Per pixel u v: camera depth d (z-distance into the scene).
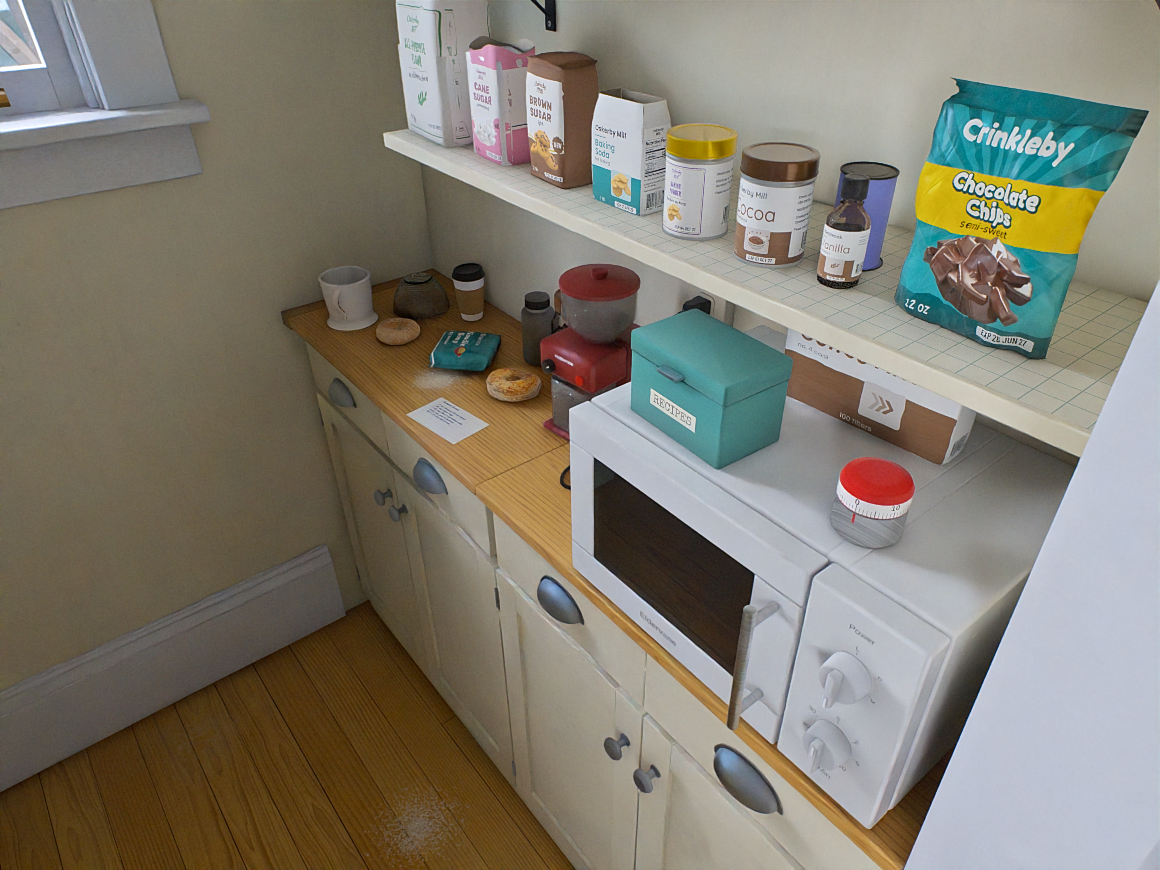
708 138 0.815
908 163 0.864
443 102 1.129
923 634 0.620
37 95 1.314
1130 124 0.546
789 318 0.731
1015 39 0.741
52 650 1.707
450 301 1.718
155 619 1.829
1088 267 0.762
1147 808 0.497
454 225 1.717
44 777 1.792
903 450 0.817
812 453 0.813
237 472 1.792
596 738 1.250
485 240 1.637
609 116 0.904
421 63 1.135
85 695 1.784
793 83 0.939
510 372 1.407
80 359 1.487
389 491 1.601
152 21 1.313
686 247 0.848
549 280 1.503
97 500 1.623
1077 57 0.708
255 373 1.714
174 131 1.402
